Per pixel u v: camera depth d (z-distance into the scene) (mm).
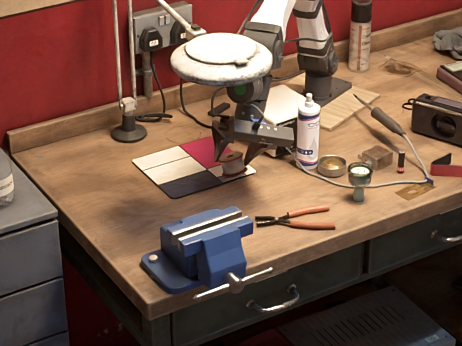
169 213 2363
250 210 2371
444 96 2797
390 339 2918
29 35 2488
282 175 2488
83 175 2492
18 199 2335
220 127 2345
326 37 2643
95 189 2443
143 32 2586
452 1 3108
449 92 2815
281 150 2540
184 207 2382
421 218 2403
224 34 2206
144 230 2310
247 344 2794
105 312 2943
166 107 2737
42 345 2429
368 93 2793
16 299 2341
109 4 2558
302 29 2586
